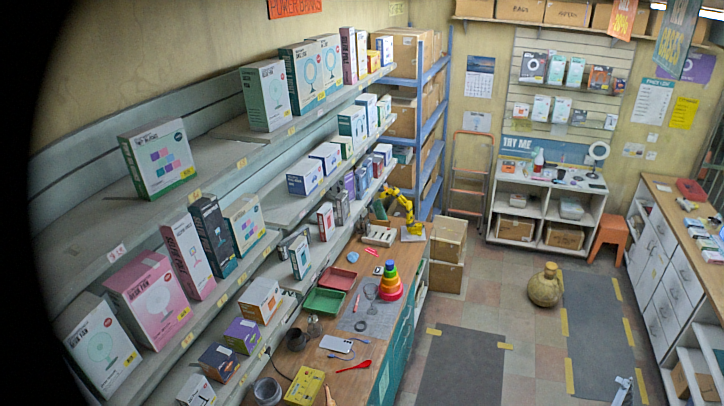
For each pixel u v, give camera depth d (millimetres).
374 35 2309
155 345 777
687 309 2250
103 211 722
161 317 791
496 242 3786
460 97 3477
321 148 1610
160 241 1006
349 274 2218
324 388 1456
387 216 2824
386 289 2051
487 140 3637
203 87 1091
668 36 883
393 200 3236
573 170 3480
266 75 1081
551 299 2960
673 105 3097
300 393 1520
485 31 3138
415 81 2346
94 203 746
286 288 1449
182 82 1027
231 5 1163
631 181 3534
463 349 2691
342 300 2004
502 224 3654
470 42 3210
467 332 2830
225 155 990
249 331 1142
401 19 3017
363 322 1929
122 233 664
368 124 1967
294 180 1401
